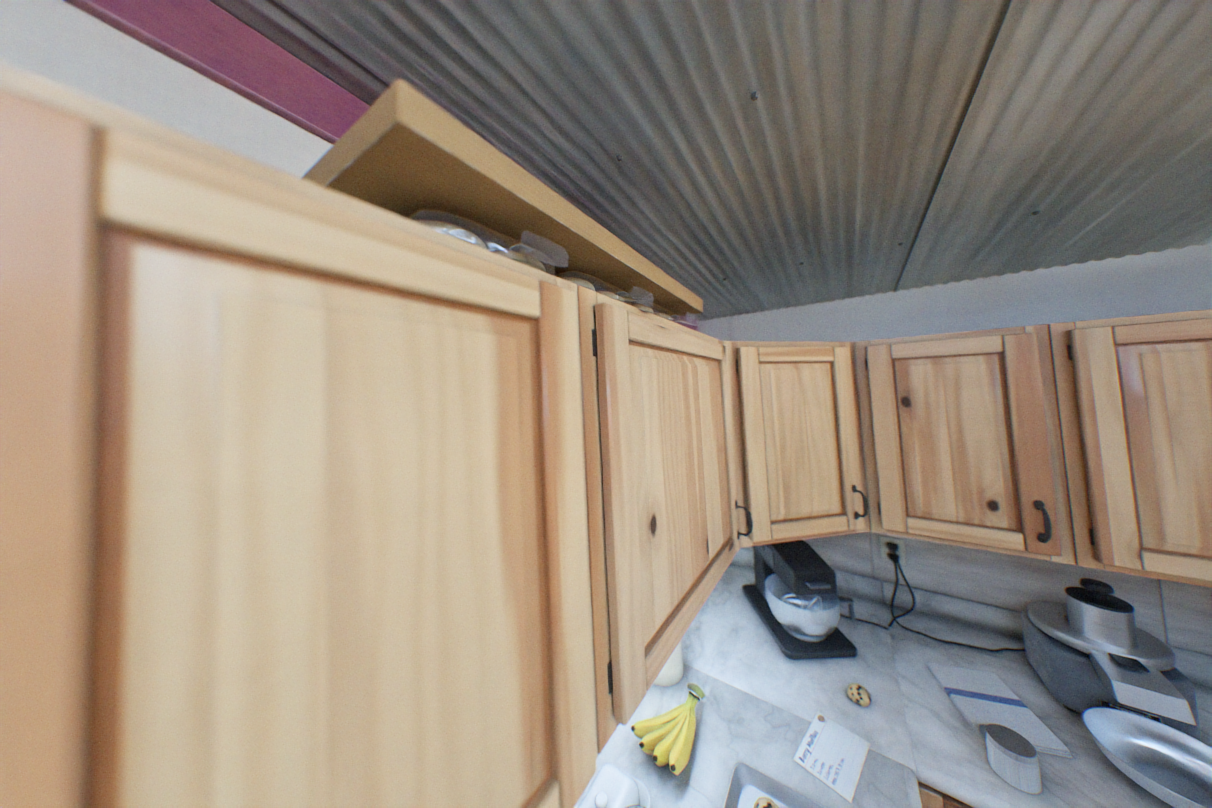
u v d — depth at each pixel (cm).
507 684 27.4
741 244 88.1
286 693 17.0
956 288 110.1
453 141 28.3
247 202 17.0
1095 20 38.0
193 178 15.6
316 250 19.2
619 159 58.3
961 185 64.7
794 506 91.1
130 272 14.6
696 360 70.8
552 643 32.0
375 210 23.6
